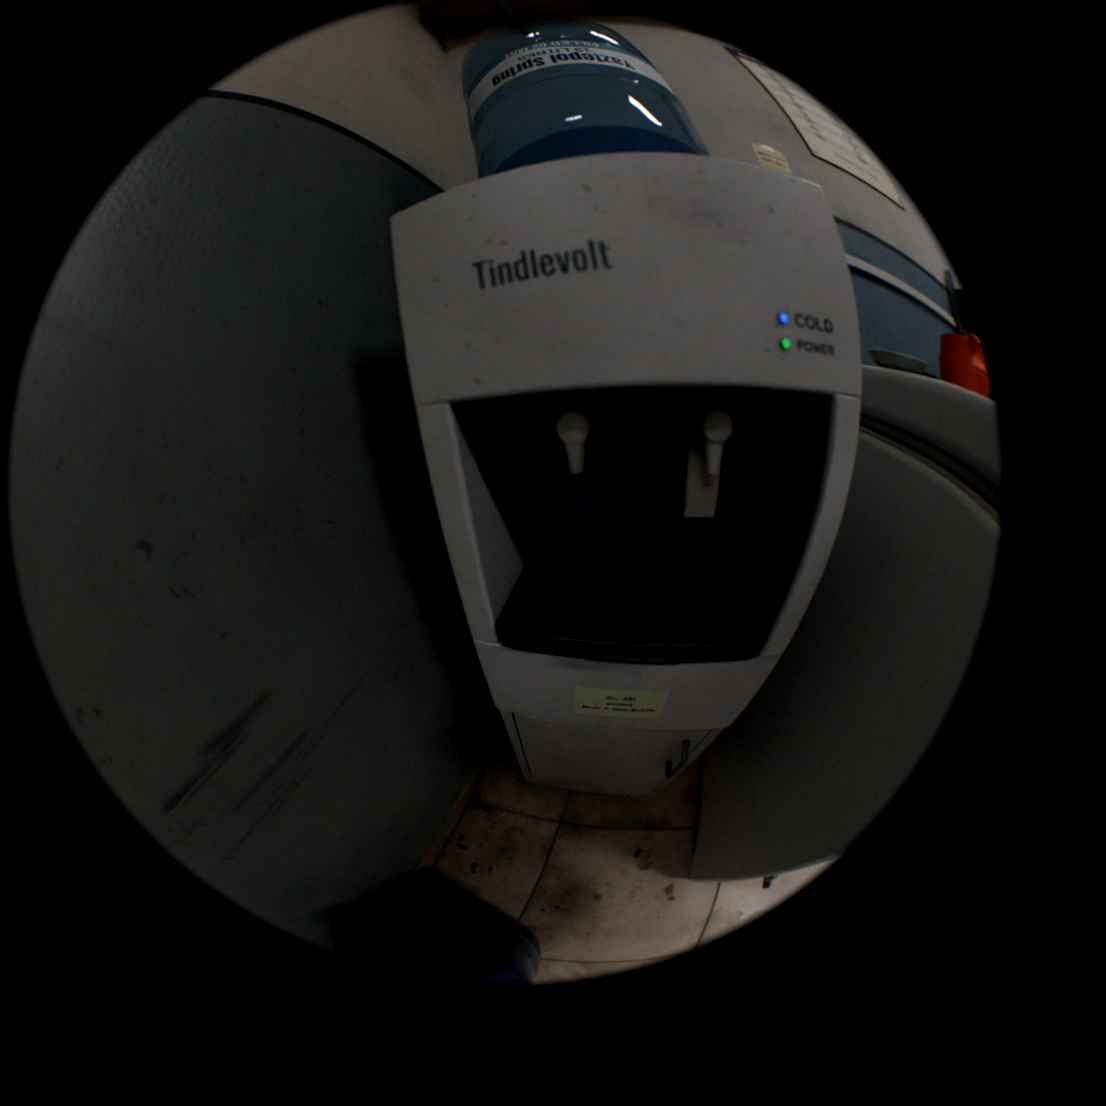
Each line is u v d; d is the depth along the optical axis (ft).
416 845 0.865
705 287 0.385
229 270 0.413
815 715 0.487
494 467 0.897
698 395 0.750
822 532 0.438
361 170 0.681
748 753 0.829
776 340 0.365
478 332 0.562
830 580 0.671
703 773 1.221
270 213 0.447
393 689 1.028
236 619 0.508
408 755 1.031
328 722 0.700
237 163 0.242
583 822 1.225
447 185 1.265
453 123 1.153
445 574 1.456
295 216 0.529
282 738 0.523
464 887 0.740
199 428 0.443
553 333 0.517
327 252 0.693
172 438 0.378
